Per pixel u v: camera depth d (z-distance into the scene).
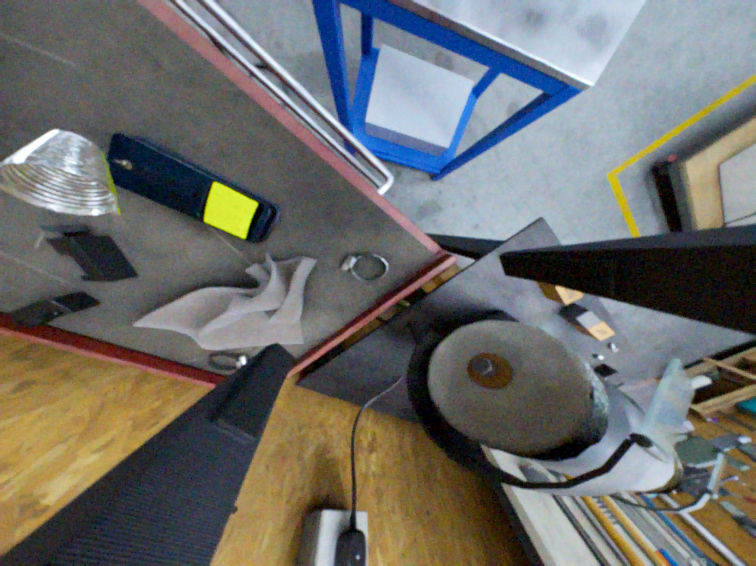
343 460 0.372
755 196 0.940
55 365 0.247
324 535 0.246
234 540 0.225
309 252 0.228
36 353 0.246
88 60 0.138
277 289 0.205
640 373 0.565
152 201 0.186
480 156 0.949
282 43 0.698
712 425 2.110
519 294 0.357
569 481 0.099
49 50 0.134
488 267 0.320
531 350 0.176
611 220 1.204
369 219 0.215
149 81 0.146
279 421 0.358
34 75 0.139
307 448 0.350
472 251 0.407
